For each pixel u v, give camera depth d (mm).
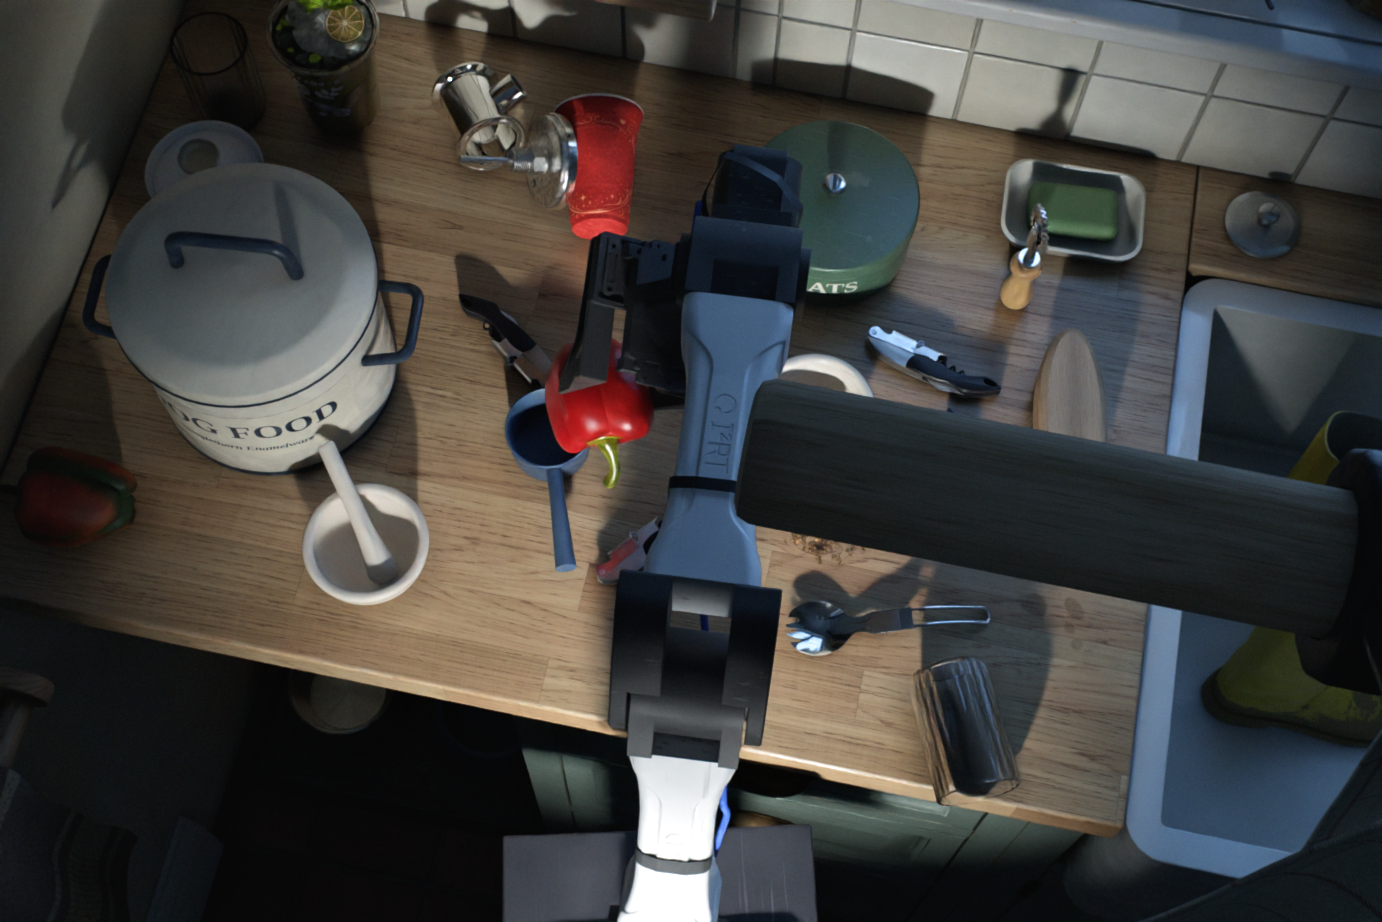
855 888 1966
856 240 1503
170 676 1990
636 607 972
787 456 274
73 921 1553
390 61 1643
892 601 1451
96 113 1526
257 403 1343
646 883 1141
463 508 1473
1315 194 1613
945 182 1608
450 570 1451
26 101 1398
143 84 1610
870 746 1403
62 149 1476
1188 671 1696
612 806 1826
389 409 1506
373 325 1406
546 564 1455
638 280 1218
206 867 2196
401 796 2277
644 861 1123
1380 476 269
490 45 1653
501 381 1519
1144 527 271
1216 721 1677
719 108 1633
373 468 1485
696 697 1017
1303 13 1445
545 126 1546
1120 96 1552
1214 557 271
